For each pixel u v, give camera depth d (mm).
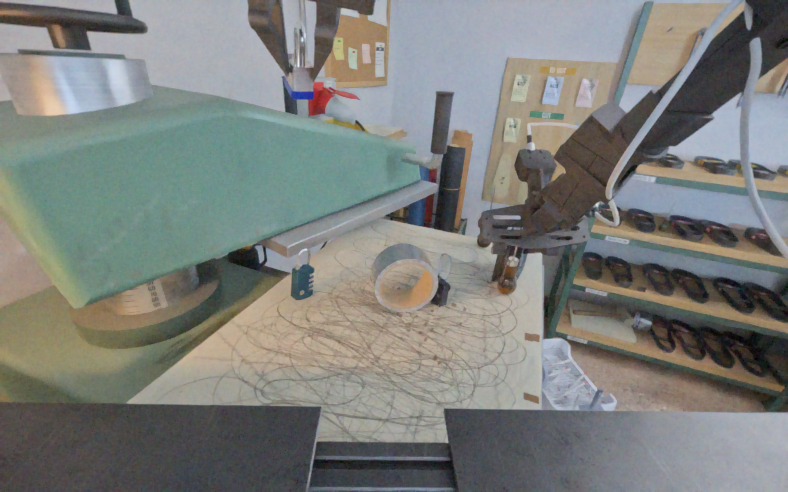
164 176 402
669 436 317
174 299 542
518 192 1928
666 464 294
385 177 750
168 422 303
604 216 1618
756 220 1612
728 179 1301
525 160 484
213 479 265
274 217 547
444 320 519
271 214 540
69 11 349
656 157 290
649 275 1712
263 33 344
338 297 555
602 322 1847
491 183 1980
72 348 497
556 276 2029
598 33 1544
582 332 1781
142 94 437
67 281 365
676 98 249
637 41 1470
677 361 1657
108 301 505
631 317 1816
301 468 275
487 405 391
